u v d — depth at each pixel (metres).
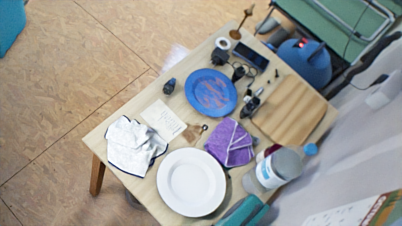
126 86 2.114
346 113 1.262
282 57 1.755
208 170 1.129
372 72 1.460
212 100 1.234
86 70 2.149
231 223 0.953
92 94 2.090
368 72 1.540
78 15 2.304
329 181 0.832
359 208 0.576
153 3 2.342
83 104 2.068
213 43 1.328
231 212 1.000
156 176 1.143
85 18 2.294
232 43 1.329
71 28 2.265
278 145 1.063
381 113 0.898
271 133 1.177
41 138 1.996
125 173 1.148
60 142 1.987
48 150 1.971
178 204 1.084
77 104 2.068
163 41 2.226
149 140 1.135
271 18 2.229
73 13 2.310
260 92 1.240
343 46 1.801
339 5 1.908
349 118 1.161
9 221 1.836
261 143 1.181
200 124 1.206
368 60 1.307
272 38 2.195
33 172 1.928
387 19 1.828
